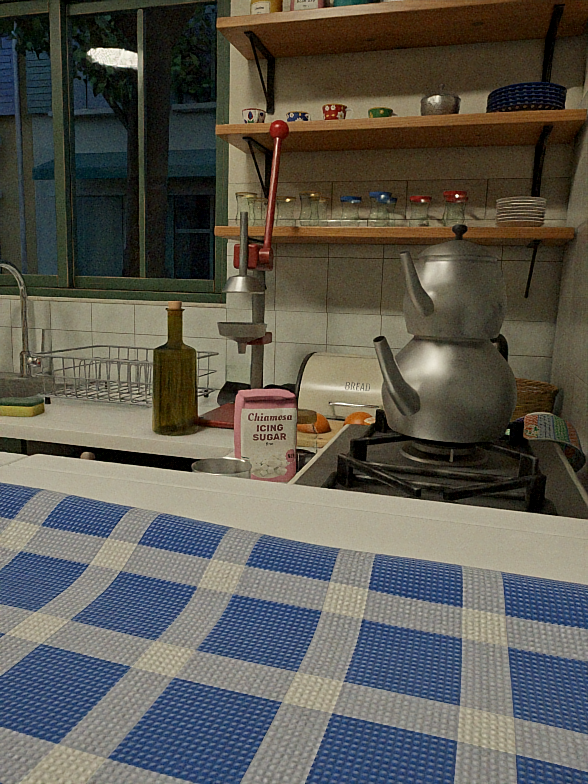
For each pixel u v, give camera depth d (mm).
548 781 103
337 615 151
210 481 276
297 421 905
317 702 121
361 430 944
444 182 1563
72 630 143
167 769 103
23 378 1889
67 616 149
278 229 1484
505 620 149
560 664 136
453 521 238
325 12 1379
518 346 1565
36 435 1274
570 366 1263
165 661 133
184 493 259
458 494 559
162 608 154
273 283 1718
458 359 733
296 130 1436
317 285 1685
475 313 725
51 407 1475
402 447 831
